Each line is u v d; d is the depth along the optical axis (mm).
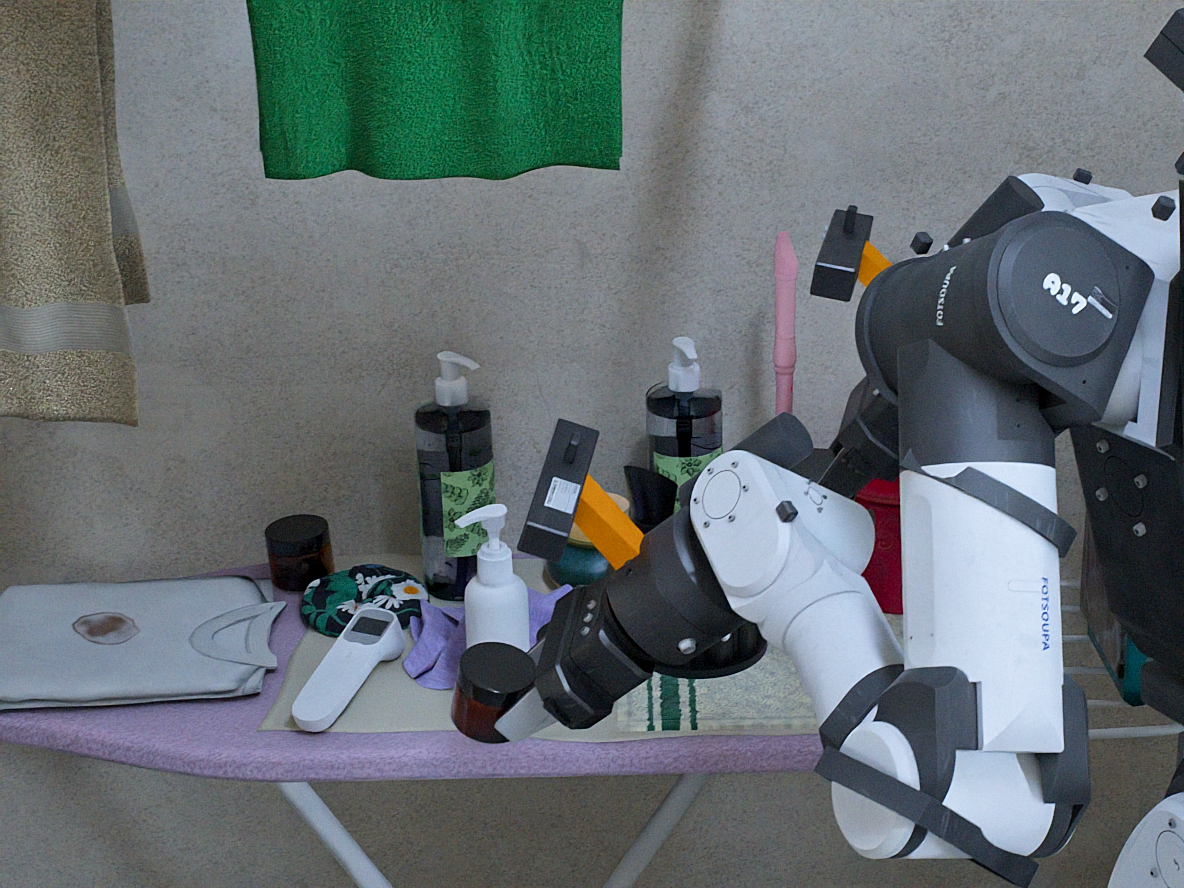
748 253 2224
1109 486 1602
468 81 1719
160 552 2352
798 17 2135
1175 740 2431
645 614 1701
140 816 2474
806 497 1663
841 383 2276
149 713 2057
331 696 2021
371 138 1730
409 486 2322
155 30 2144
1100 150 2184
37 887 2509
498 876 2502
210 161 2192
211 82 2162
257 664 2103
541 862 2495
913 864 2493
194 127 2179
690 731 2006
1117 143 2181
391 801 2466
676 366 2165
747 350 2263
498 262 2229
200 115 2175
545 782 2456
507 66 1709
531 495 2326
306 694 2027
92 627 2137
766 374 2273
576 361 2269
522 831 2480
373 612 2098
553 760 1994
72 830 2481
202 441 2304
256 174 2196
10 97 1923
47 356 2022
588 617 1746
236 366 2273
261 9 1698
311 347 2265
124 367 2019
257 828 2479
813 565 1598
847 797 1486
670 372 2166
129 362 2011
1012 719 1436
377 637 2073
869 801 1466
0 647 2137
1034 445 1468
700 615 1689
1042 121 2173
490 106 1716
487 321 2253
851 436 1896
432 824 2477
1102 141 2180
